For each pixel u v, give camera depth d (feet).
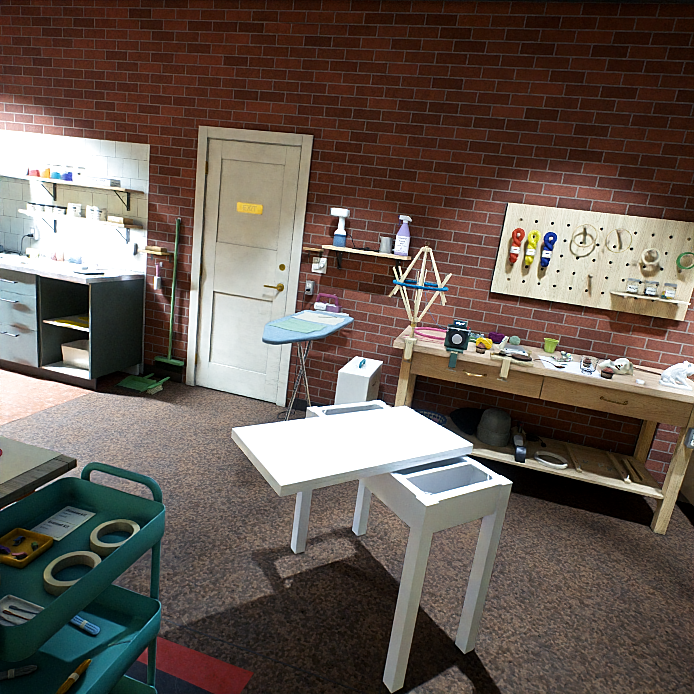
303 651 5.428
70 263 13.252
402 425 6.058
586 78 9.454
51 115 12.910
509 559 7.565
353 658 5.423
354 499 8.689
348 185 11.124
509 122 9.970
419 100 10.357
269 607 5.986
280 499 8.376
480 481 5.526
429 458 5.361
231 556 6.800
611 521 9.115
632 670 5.768
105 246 13.257
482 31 9.781
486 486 5.061
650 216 9.615
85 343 13.260
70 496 3.969
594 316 10.251
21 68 12.878
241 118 11.503
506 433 10.030
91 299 11.430
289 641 5.534
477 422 10.557
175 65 11.693
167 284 12.956
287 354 12.338
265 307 12.348
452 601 6.502
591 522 8.984
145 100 12.086
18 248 14.090
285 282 12.026
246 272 12.263
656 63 9.103
